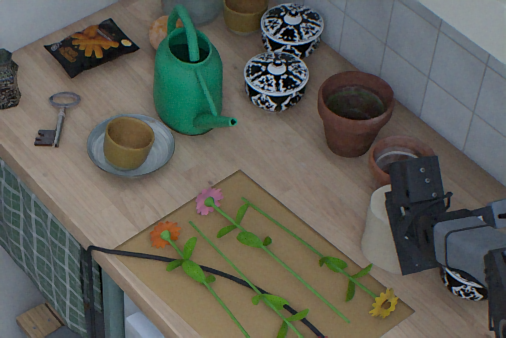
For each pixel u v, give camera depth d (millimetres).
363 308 1914
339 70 2231
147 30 2323
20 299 2848
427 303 1914
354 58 2226
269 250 1993
